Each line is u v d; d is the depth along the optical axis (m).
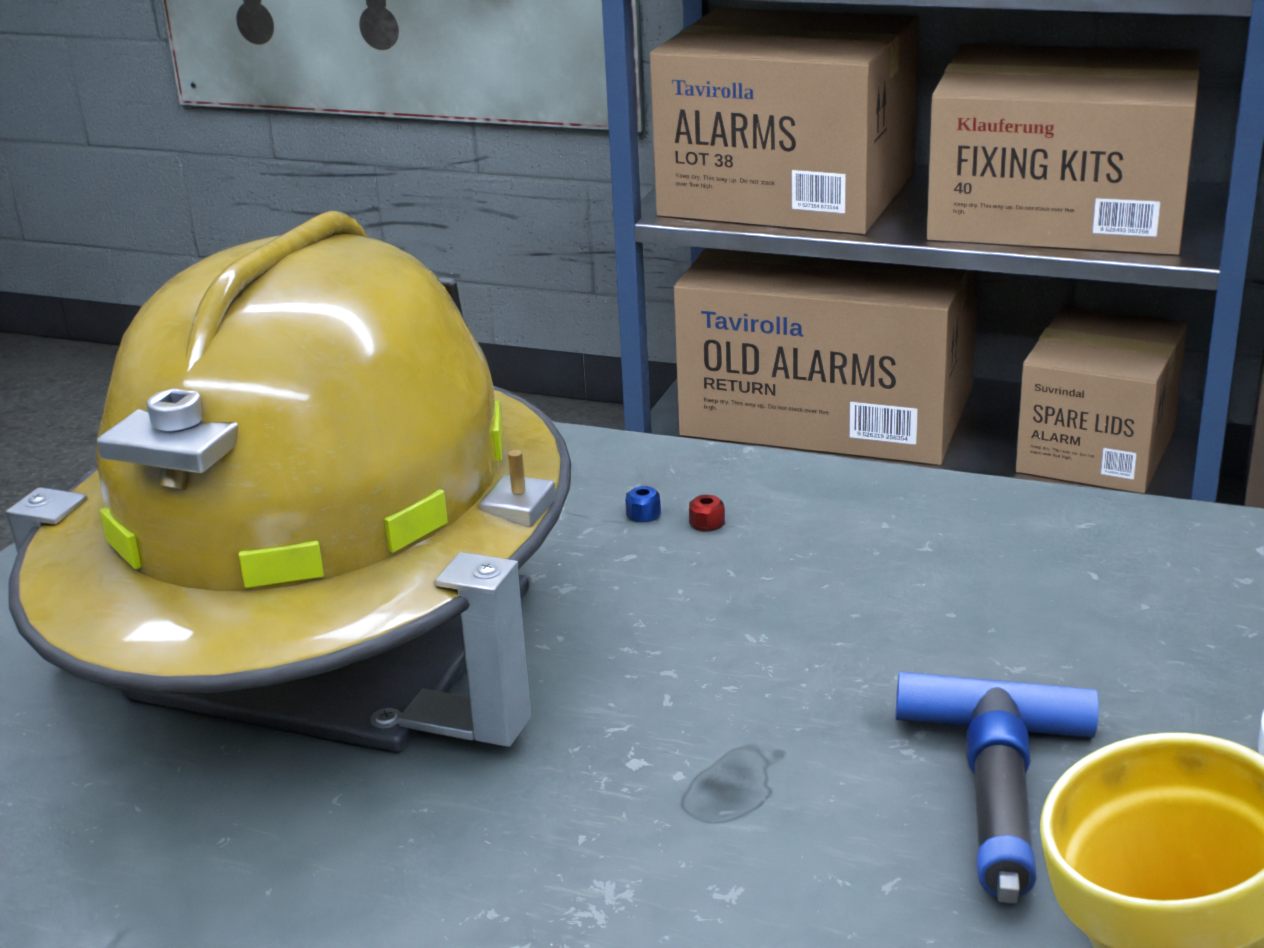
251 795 0.895
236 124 3.299
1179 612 1.006
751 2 2.825
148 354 0.859
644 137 3.006
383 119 3.177
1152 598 1.021
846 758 0.898
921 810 0.858
